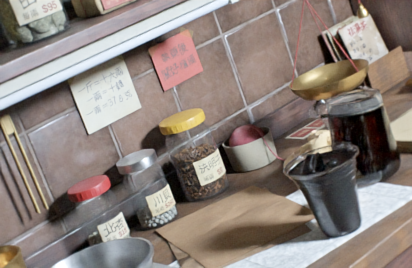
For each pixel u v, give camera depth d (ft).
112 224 4.760
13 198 4.770
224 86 5.673
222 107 5.662
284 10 5.995
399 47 6.130
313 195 3.950
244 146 5.339
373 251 3.839
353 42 6.060
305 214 4.395
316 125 5.818
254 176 5.286
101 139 5.108
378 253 3.859
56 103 4.930
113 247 3.886
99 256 3.899
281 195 4.830
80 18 4.835
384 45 6.216
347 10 6.376
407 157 4.728
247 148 5.342
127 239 3.848
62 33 4.383
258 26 5.851
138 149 5.266
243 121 5.770
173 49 5.402
